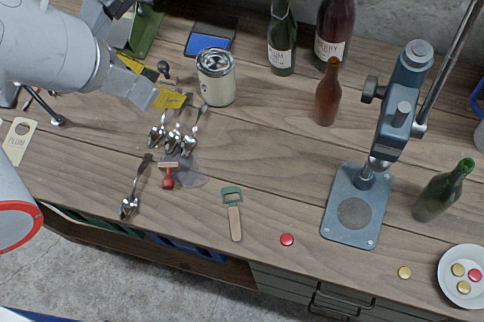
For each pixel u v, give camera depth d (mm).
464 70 1103
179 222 988
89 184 1013
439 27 1049
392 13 1050
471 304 914
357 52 1116
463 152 1040
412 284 952
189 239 978
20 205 361
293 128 1055
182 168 1024
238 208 990
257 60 1108
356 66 1104
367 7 1054
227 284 1807
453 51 513
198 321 1765
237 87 1086
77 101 1073
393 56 1113
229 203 996
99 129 1052
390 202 1004
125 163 1028
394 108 612
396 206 1002
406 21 1060
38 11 381
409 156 1036
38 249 1843
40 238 1857
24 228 390
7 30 354
